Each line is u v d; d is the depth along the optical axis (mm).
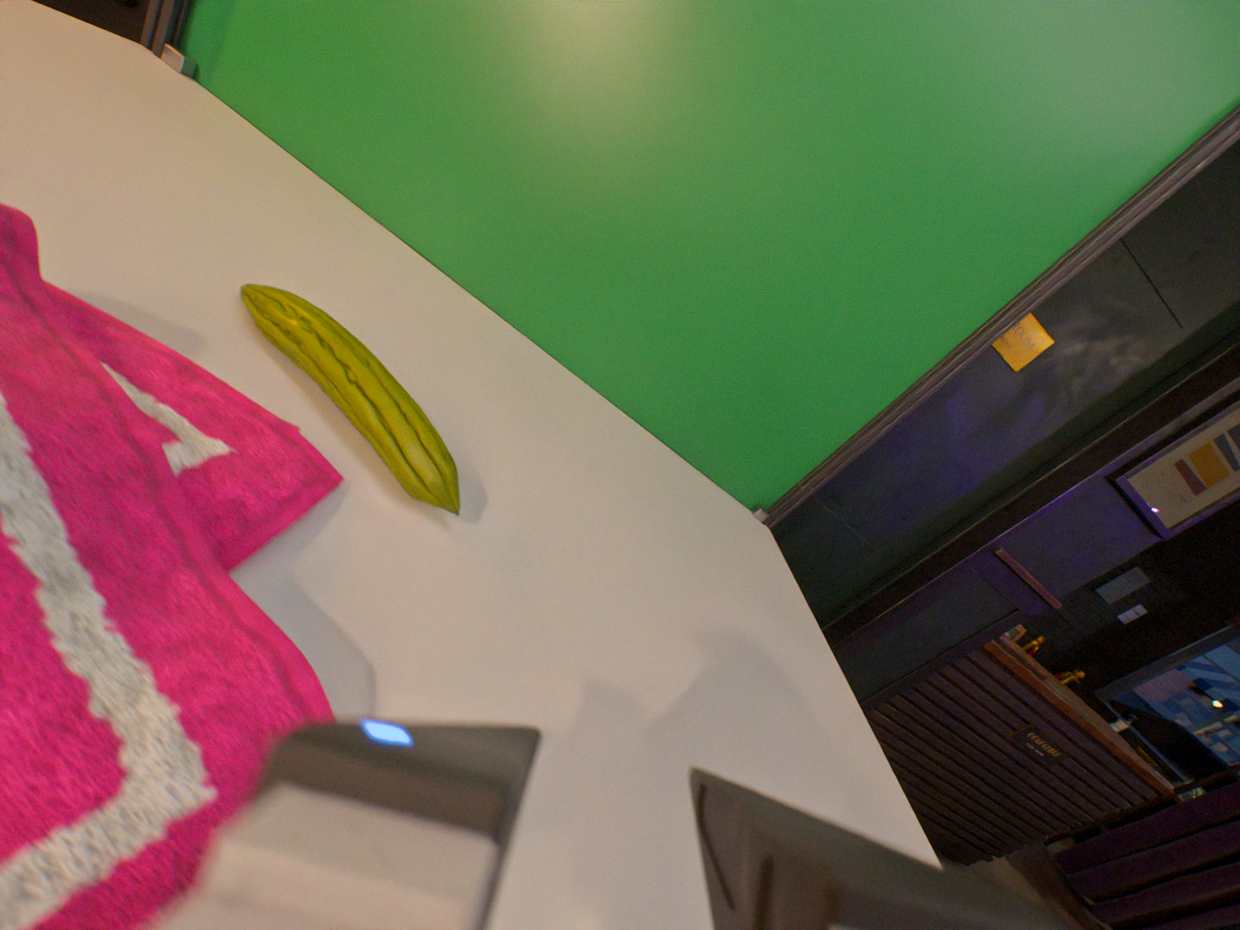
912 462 1251
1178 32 452
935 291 566
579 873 165
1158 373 1125
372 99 494
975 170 508
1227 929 3022
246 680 122
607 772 204
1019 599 1342
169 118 386
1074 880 2750
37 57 321
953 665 1542
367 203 539
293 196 438
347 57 478
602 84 483
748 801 72
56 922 79
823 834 61
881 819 322
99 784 89
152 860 92
